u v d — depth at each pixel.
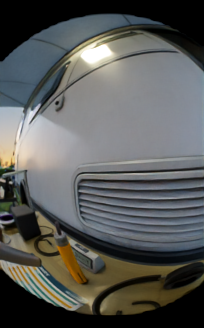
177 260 0.118
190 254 0.102
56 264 0.114
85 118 0.303
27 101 1.285
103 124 0.265
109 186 0.236
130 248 0.206
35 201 0.559
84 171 0.276
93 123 0.284
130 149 0.225
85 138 0.297
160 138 0.190
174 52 0.111
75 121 0.329
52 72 0.785
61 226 0.349
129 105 0.227
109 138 0.253
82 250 0.144
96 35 0.311
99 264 0.128
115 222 0.228
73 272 0.075
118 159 0.239
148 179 0.188
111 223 0.230
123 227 0.210
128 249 0.204
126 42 0.220
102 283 0.081
